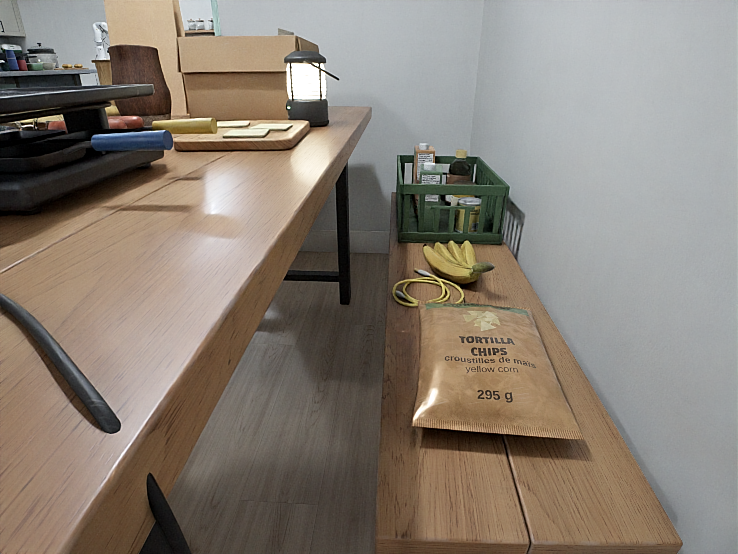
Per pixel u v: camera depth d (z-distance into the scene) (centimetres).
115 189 45.4
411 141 190.7
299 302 170.1
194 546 81.6
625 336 59.5
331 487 94.6
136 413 15.7
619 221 62.0
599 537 40.4
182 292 24.4
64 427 15.0
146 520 15.0
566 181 82.1
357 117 114.3
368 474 97.8
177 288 24.8
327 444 105.7
